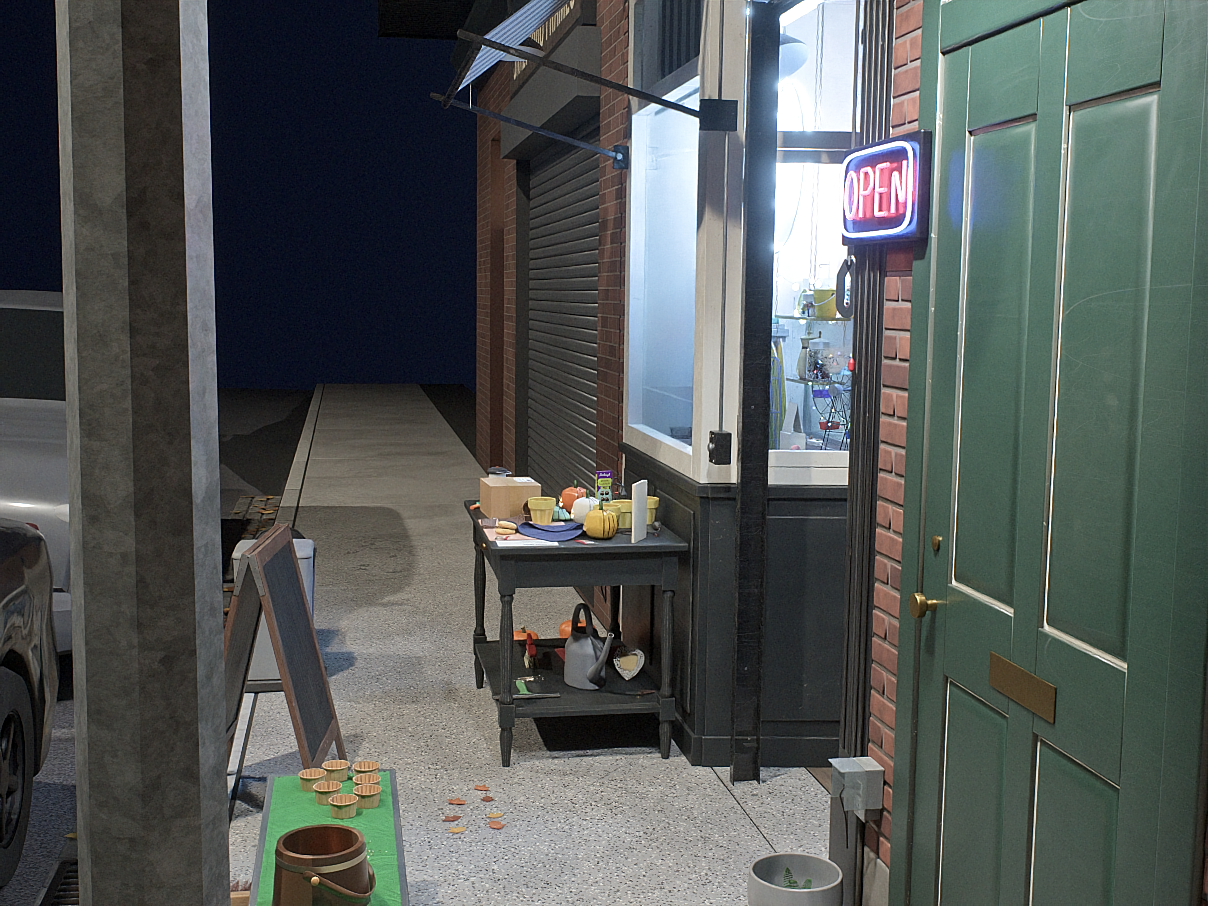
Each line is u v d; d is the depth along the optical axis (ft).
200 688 5.552
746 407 15.191
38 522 19.090
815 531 15.857
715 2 15.209
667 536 16.435
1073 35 8.031
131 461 5.302
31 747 14.359
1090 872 7.947
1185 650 6.943
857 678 11.478
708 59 15.306
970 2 9.256
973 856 9.438
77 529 5.445
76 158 5.215
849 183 11.249
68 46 5.183
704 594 15.992
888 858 10.922
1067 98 8.103
